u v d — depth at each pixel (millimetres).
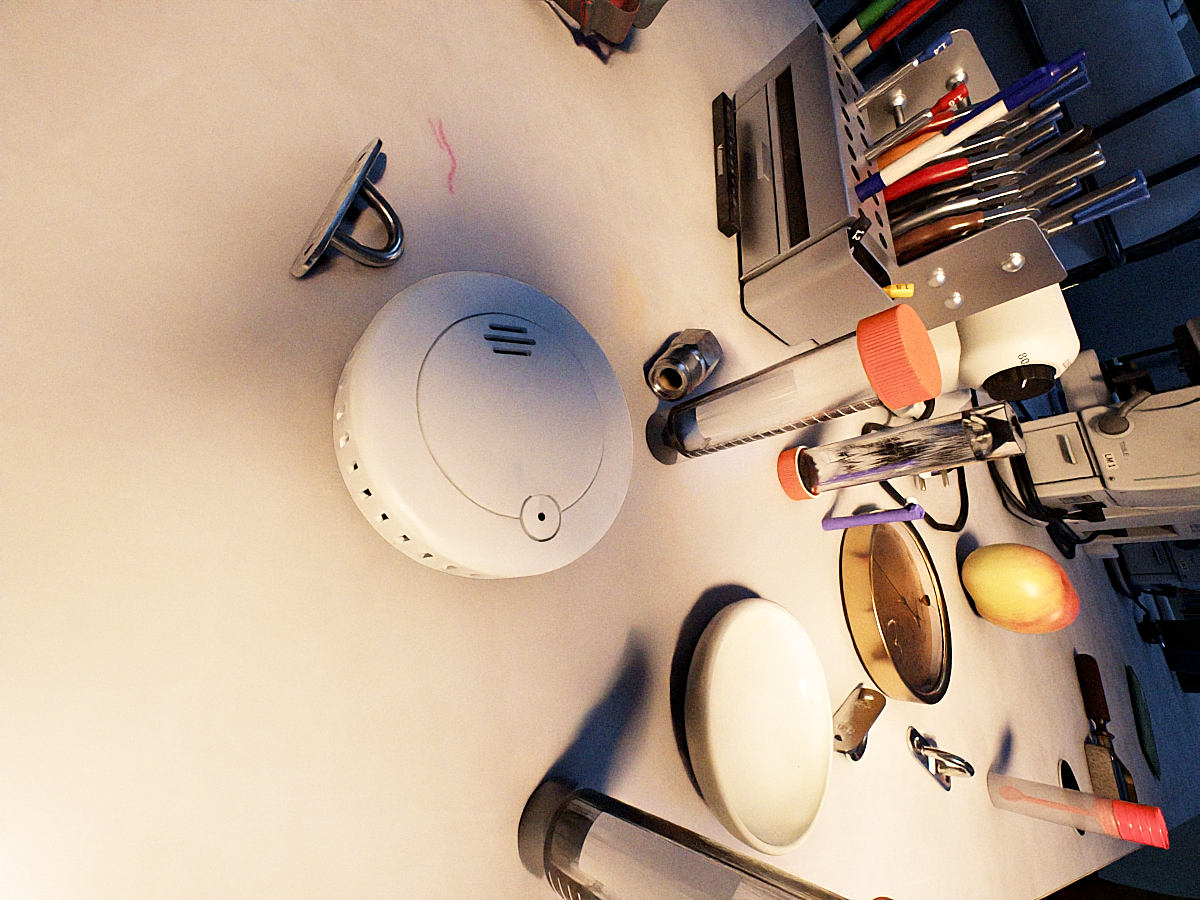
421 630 154
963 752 384
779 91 379
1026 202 306
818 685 250
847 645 316
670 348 254
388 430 127
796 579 297
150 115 143
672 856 119
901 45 1234
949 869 323
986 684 454
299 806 125
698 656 206
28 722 101
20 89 126
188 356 134
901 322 158
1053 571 435
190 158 147
